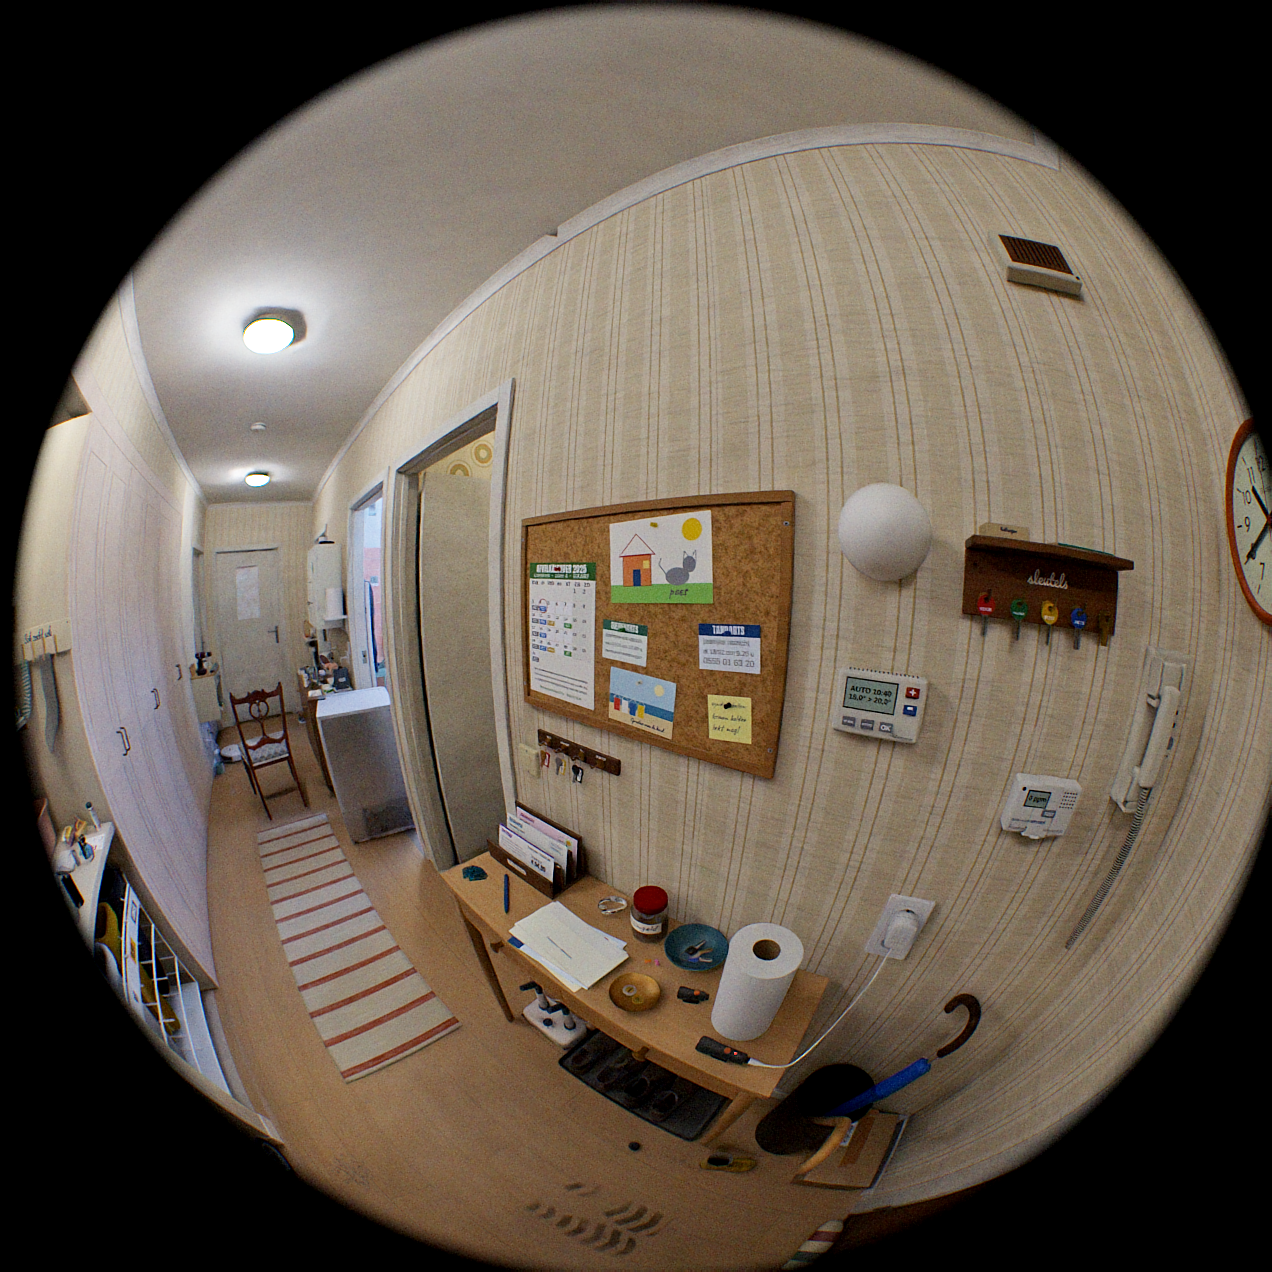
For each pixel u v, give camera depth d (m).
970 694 0.415
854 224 0.348
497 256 0.758
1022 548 0.312
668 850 0.751
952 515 0.403
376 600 3.090
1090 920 0.241
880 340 0.402
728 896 0.678
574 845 0.871
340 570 2.217
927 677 0.451
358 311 0.814
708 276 0.529
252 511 2.795
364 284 0.685
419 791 1.652
